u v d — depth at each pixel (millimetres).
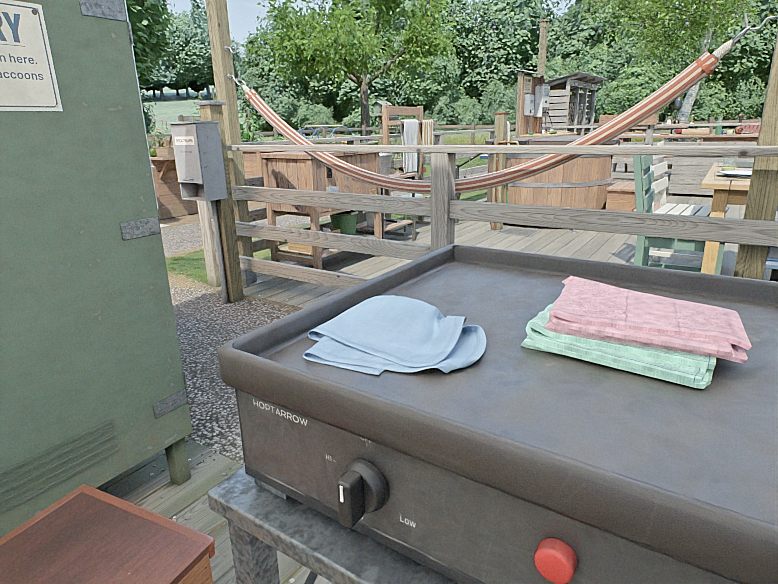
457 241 4676
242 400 427
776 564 218
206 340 2631
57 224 1139
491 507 308
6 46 1015
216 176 2874
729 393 371
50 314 1154
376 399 331
